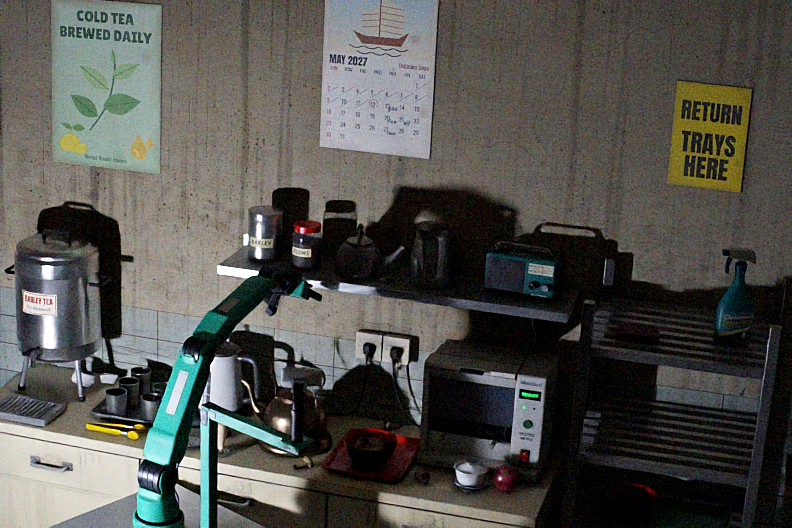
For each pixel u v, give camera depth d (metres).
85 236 4.709
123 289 4.823
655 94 4.164
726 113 4.119
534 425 4.277
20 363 5.022
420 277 4.336
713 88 4.109
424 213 4.459
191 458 4.364
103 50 4.594
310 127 4.481
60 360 4.630
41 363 4.986
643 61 4.147
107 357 4.916
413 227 4.482
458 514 4.170
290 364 4.731
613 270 4.300
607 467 4.531
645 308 4.263
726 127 4.130
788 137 4.093
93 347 4.694
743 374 3.854
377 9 4.313
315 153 4.501
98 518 4.118
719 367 3.867
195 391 3.911
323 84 4.426
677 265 4.289
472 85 4.305
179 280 4.756
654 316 4.202
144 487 3.902
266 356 4.747
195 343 3.929
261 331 4.726
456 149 4.374
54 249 4.566
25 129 4.756
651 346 3.974
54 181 4.781
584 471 4.507
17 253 4.596
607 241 4.327
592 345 3.961
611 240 4.323
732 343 3.994
